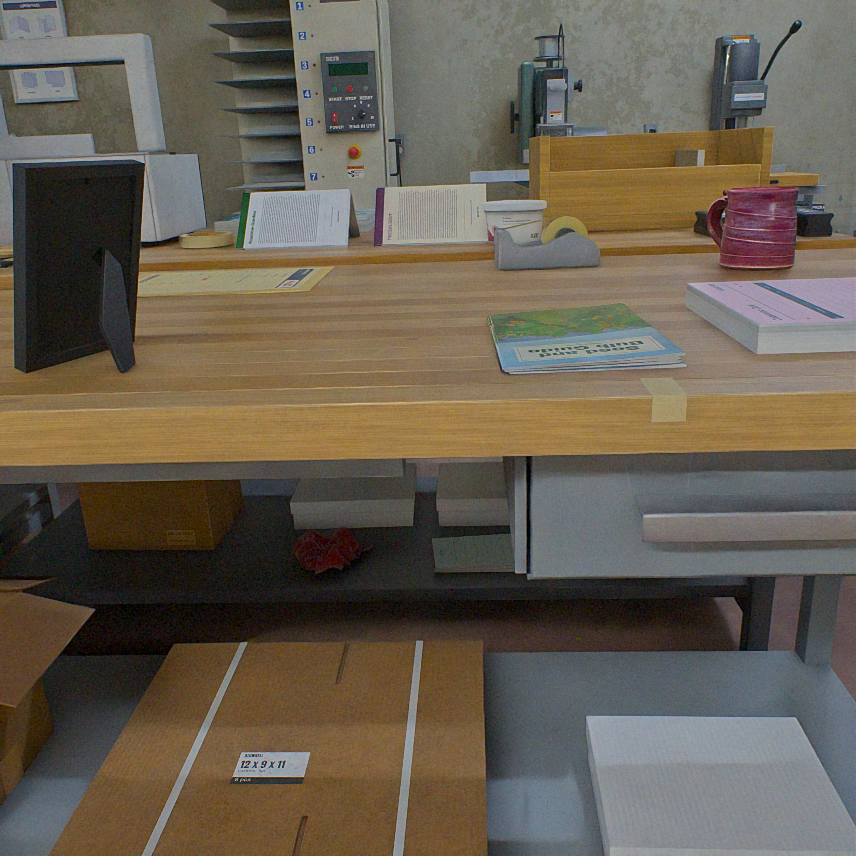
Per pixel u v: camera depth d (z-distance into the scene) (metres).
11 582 1.268
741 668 1.389
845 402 0.560
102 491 1.858
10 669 1.061
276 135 3.530
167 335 0.825
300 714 1.227
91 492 1.861
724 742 1.115
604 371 0.630
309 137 3.338
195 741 1.178
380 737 1.172
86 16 3.768
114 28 3.779
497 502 1.928
